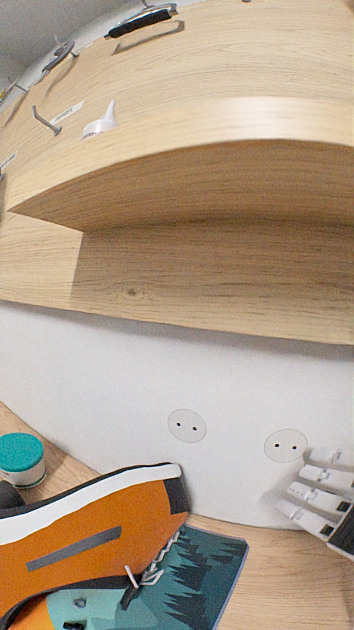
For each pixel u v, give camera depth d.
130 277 0.221
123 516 0.144
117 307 0.230
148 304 0.214
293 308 0.159
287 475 0.188
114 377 0.281
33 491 0.229
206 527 0.208
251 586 0.089
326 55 0.086
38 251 0.291
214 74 0.161
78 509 0.141
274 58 0.123
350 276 0.137
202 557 0.152
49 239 0.278
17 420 0.410
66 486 0.262
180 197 0.140
